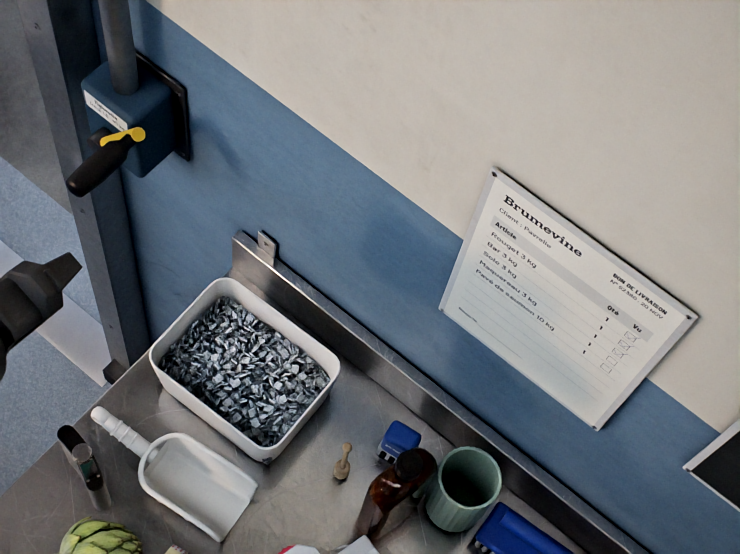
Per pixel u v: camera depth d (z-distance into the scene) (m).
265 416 1.494
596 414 1.254
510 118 0.992
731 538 1.269
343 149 1.227
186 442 1.479
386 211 1.262
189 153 1.503
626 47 0.838
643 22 0.810
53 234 2.582
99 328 2.491
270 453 1.460
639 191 0.946
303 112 1.228
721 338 1.016
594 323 1.122
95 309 2.514
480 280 1.213
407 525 1.503
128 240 1.912
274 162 1.361
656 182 0.924
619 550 1.439
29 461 2.353
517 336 1.247
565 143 0.966
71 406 2.413
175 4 1.246
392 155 1.168
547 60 0.906
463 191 1.127
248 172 1.429
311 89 1.182
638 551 1.428
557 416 1.340
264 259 1.550
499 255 1.151
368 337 1.516
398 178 1.193
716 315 0.997
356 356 1.565
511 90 0.964
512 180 1.047
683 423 1.162
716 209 0.899
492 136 1.029
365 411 1.566
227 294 1.558
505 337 1.267
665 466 1.252
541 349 1.232
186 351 1.522
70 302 2.511
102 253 1.871
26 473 1.481
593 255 1.040
